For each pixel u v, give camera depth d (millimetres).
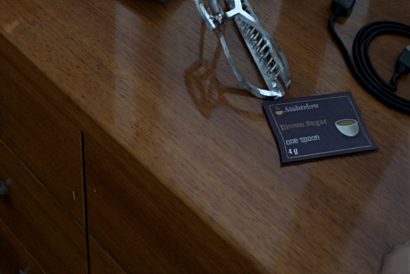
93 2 423
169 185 320
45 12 415
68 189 481
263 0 428
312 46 395
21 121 494
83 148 425
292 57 387
